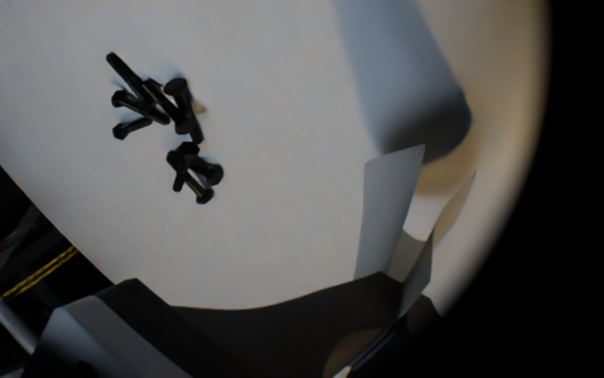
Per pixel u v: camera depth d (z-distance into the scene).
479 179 0.089
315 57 0.135
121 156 0.312
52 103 0.373
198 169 0.220
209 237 0.270
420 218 0.117
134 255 0.452
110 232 0.471
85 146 0.364
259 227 0.214
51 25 0.291
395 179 0.082
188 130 0.197
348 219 0.153
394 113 0.115
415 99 0.106
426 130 0.106
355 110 0.130
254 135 0.181
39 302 3.350
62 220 0.685
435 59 0.095
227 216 0.236
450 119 0.096
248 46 0.159
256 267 0.240
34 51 0.342
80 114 0.333
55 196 0.602
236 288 0.284
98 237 0.541
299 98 0.150
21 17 0.328
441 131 0.100
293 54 0.143
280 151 0.172
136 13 0.207
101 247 0.568
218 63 0.178
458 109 0.092
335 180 0.151
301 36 0.136
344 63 0.126
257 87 0.166
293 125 0.158
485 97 0.082
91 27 0.248
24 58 0.372
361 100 0.126
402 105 0.112
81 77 0.295
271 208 0.196
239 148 0.194
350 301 0.050
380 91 0.118
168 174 0.267
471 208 0.093
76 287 3.760
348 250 0.160
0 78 0.479
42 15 0.294
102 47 0.250
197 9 0.172
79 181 0.445
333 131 0.142
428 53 0.097
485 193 0.087
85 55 0.272
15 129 0.560
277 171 0.179
